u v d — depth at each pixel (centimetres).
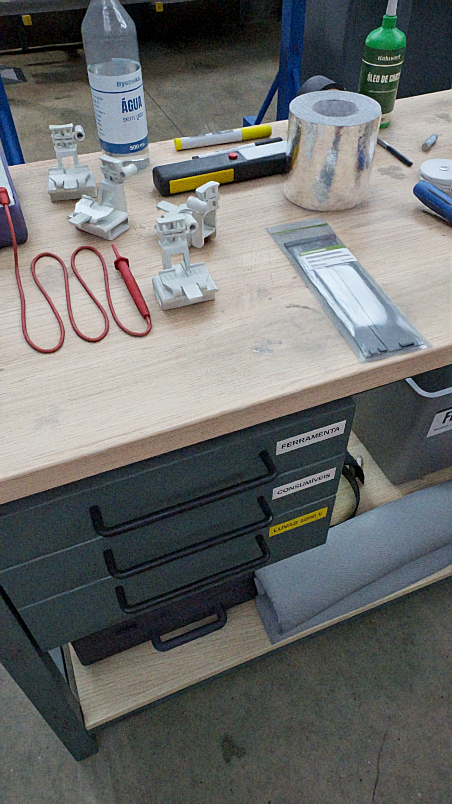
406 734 107.6
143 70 355.8
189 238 65.6
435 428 112.3
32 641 70.5
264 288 60.8
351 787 102.1
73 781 103.0
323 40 235.0
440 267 63.1
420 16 225.2
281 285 61.1
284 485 66.8
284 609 96.6
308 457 64.7
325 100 69.5
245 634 104.0
